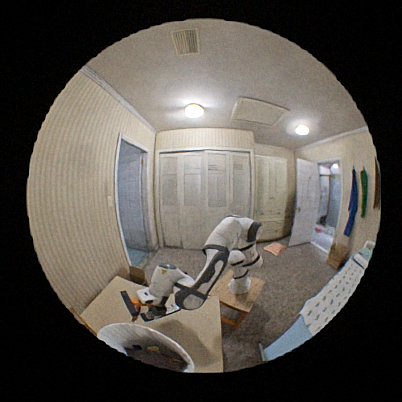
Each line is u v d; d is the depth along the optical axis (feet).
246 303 1.699
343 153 2.478
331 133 2.847
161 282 0.945
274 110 3.611
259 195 7.257
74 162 1.430
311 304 0.414
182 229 7.237
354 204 1.825
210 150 6.322
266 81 1.972
